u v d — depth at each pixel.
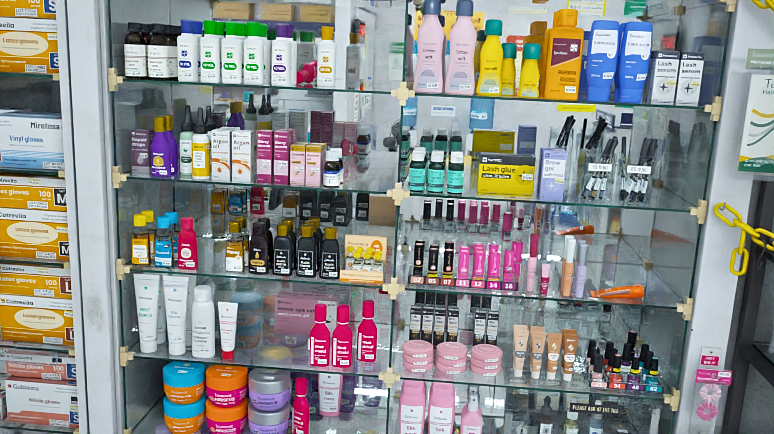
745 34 1.318
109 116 1.472
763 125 1.297
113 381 1.588
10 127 1.521
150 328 1.594
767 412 1.815
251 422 1.633
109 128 1.475
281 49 1.434
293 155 1.475
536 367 1.556
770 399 1.807
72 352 1.596
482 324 1.673
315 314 1.552
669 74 1.373
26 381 1.648
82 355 1.582
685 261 1.508
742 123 1.352
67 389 1.641
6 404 1.686
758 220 1.687
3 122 1.520
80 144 1.465
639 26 1.364
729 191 1.381
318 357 1.569
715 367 1.456
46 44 1.478
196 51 1.463
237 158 1.485
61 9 1.422
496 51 1.399
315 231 1.560
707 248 1.408
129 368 1.643
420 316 1.682
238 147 1.480
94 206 1.491
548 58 1.398
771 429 1.824
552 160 1.430
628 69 1.382
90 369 1.574
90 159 1.470
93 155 1.468
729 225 1.365
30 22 1.471
